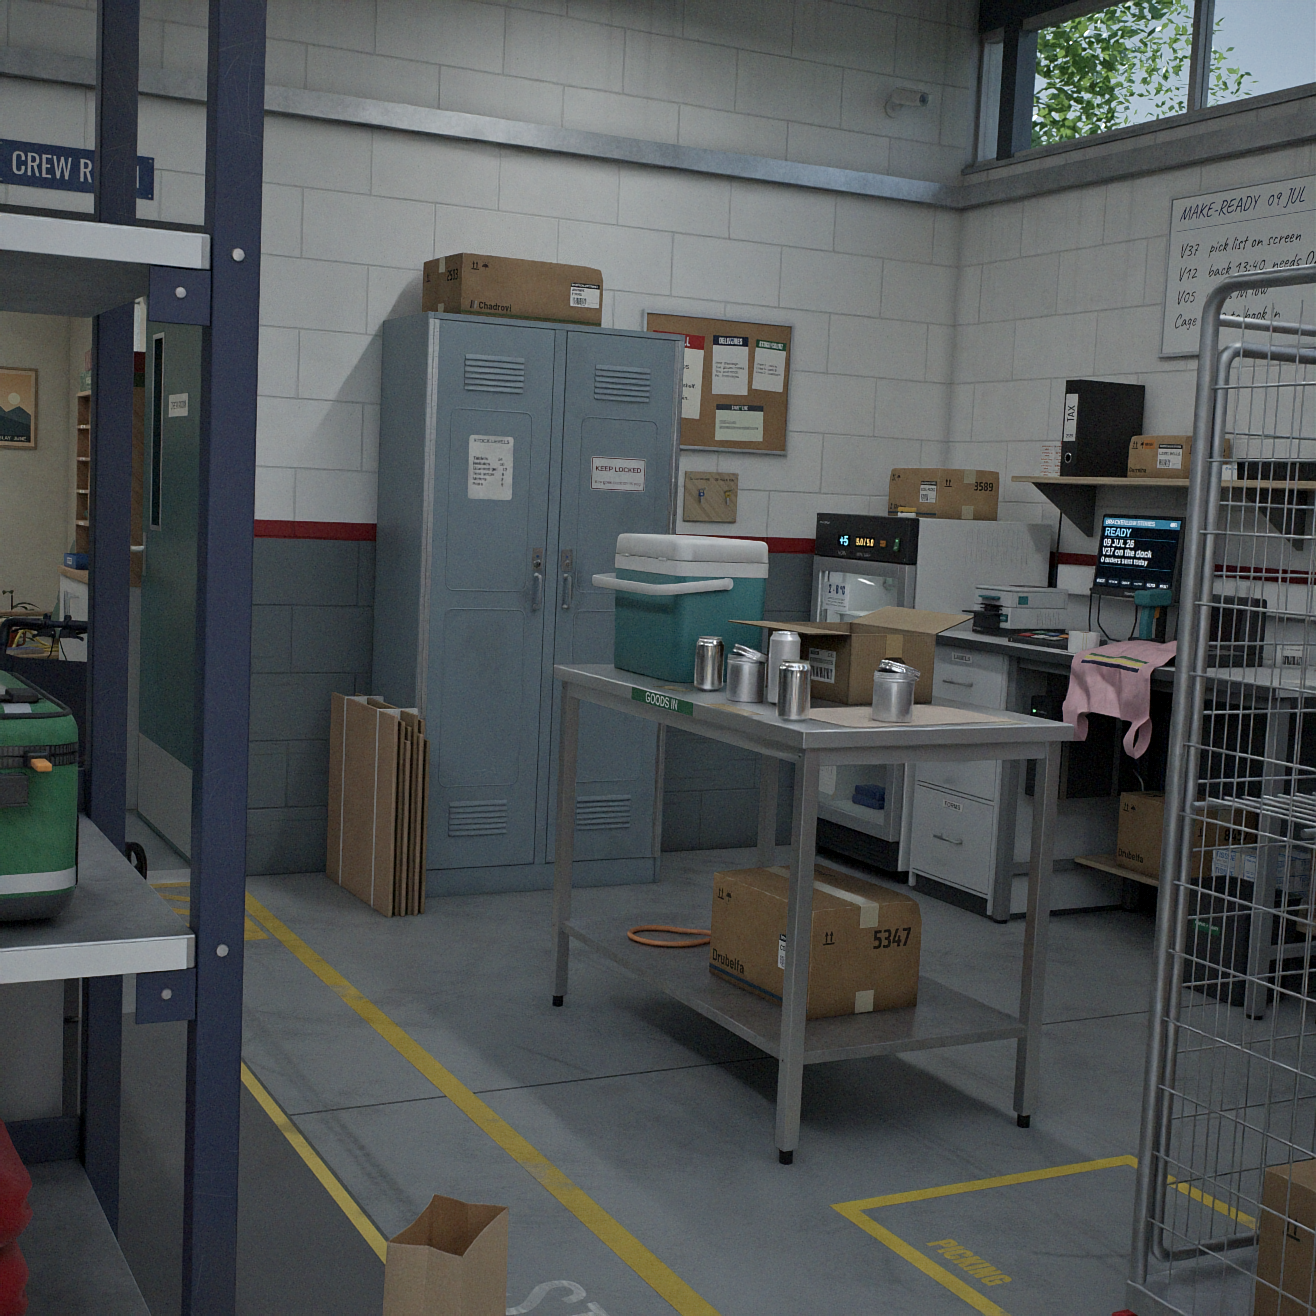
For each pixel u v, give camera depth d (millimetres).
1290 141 5325
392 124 5724
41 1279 1747
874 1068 4145
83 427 7347
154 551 6434
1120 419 5860
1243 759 5537
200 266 1448
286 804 5860
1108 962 5224
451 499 5531
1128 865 5559
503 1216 2401
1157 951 2532
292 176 5647
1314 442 5281
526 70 5962
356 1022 4314
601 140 6059
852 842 6340
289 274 5676
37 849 1490
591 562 5772
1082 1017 4642
